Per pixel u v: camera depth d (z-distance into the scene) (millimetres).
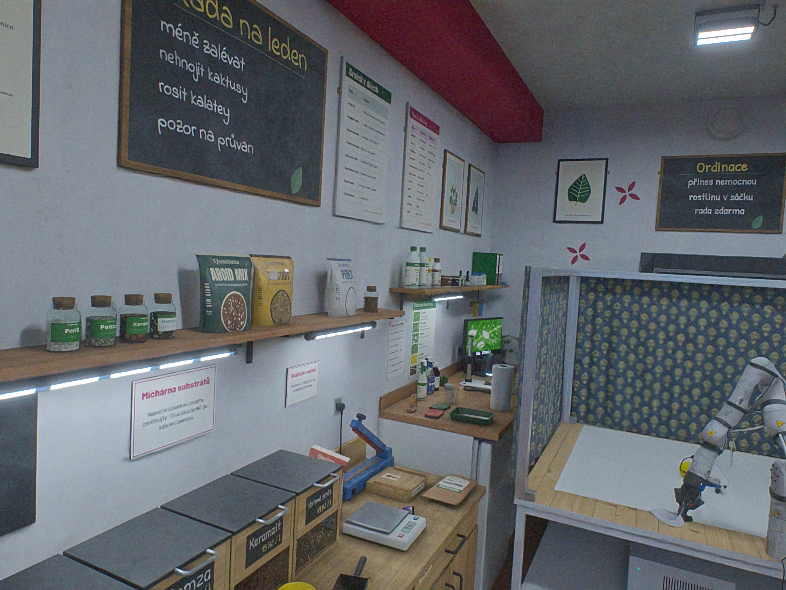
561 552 2755
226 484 1565
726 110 3516
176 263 1506
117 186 1324
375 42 2417
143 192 1392
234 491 1522
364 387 2574
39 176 1157
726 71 3129
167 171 1434
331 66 2118
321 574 1615
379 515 1897
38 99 1127
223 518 1365
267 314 1682
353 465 2476
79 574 1102
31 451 1178
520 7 2497
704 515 2135
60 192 1200
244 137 1686
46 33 1147
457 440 2544
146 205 1403
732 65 3037
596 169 3950
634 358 3201
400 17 2157
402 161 2760
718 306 2993
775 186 3478
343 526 1848
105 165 1292
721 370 2990
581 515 2086
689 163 3687
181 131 1465
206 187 1584
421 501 2144
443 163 3266
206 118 1541
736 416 2076
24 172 1129
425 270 2776
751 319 2932
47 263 1186
